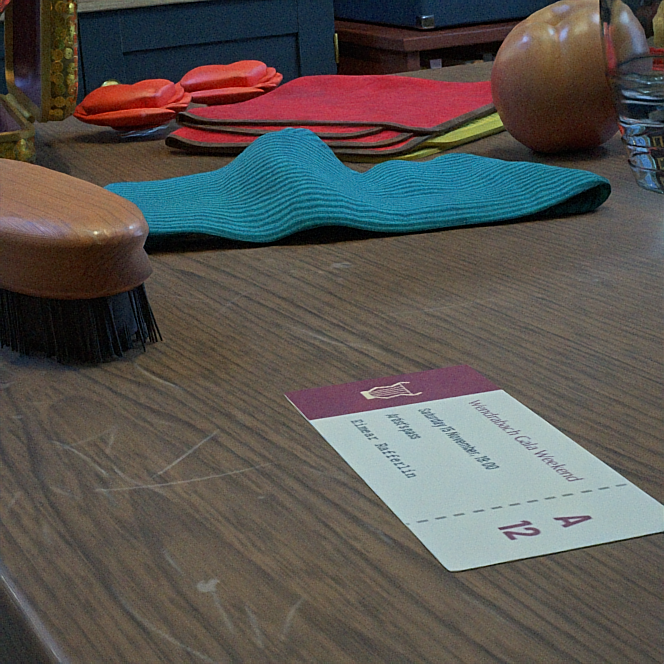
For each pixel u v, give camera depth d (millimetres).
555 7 837
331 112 922
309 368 513
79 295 525
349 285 610
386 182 744
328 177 720
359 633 335
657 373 485
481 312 563
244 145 894
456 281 606
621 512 384
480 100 941
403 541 378
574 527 378
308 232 703
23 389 511
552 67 805
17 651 362
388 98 962
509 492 401
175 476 429
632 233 662
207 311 588
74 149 962
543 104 811
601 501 392
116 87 981
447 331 543
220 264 657
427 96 959
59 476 434
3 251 541
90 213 534
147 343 552
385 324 556
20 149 866
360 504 402
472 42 2420
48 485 428
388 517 393
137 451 449
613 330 531
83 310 533
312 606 348
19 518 407
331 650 328
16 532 399
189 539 388
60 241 520
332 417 464
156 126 986
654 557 361
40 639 344
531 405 465
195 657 329
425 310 570
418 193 727
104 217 532
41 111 865
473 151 868
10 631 365
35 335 547
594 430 442
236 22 2365
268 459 436
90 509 410
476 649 324
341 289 605
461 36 2410
